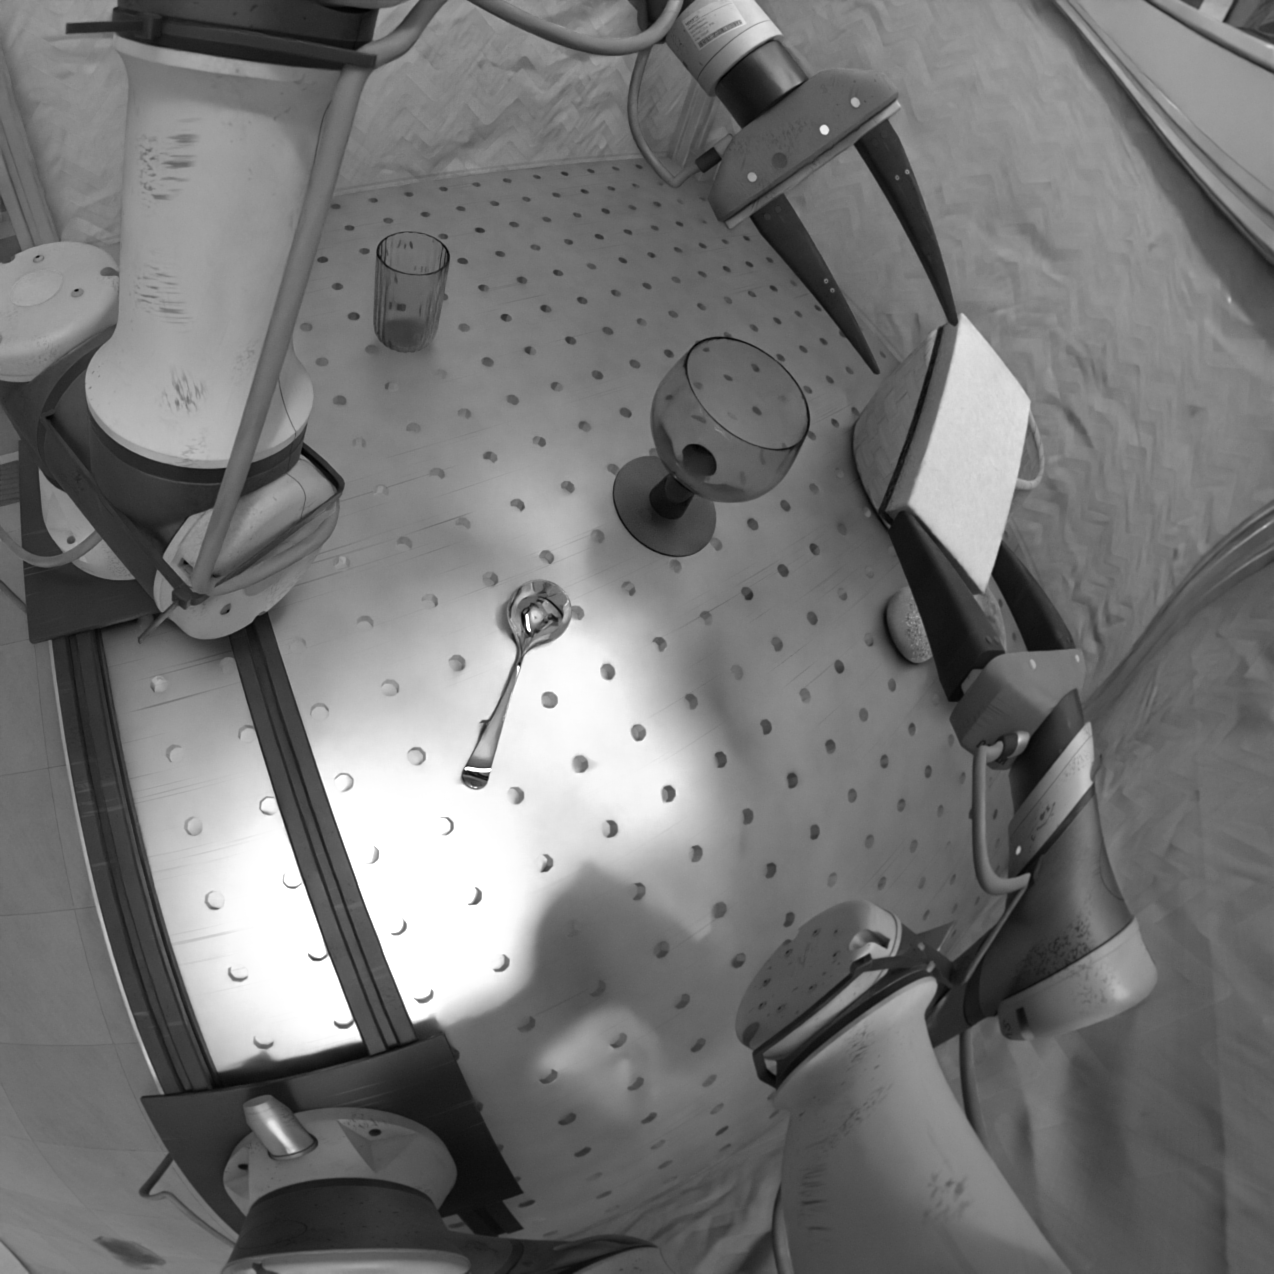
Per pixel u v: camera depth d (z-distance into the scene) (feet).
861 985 0.217
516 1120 0.652
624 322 2.053
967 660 0.457
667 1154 0.406
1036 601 0.510
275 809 1.181
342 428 1.773
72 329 0.901
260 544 0.772
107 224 2.292
